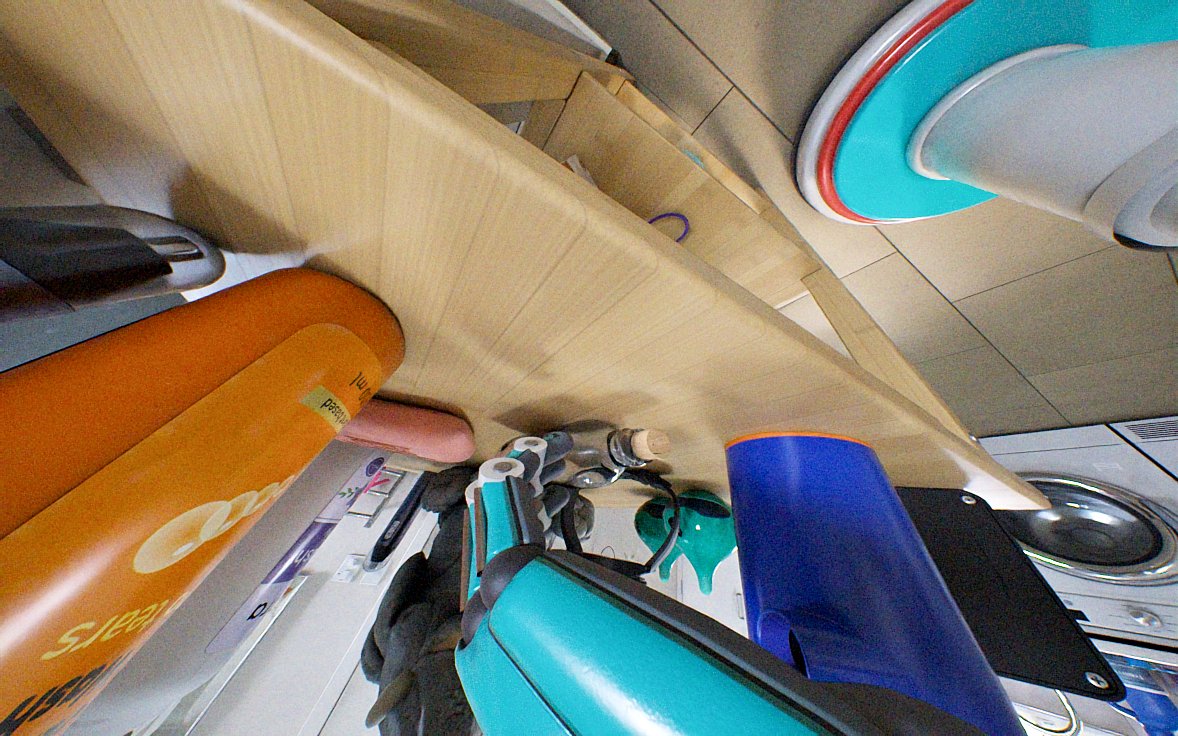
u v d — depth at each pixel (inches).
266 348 2.50
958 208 20.31
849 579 3.38
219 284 3.84
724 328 3.10
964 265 28.55
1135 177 8.87
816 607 3.35
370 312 3.36
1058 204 11.37
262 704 40.84
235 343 2.38
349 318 3.14
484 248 2.69
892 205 20.77
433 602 9.12
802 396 3.98
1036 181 11.72
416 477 64.56
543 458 2.92
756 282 15.05
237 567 6.15
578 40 13.62
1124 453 42.65
